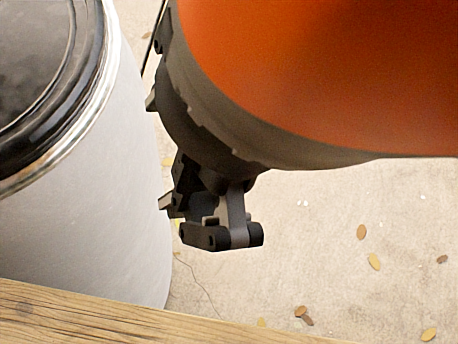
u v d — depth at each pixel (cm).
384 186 188.9
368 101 16.1
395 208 185.7
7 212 88.9
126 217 108.3
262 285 175.4
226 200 35.9
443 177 190.2
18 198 88.7
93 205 98.4
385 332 169.4
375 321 170.8
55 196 91.9
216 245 35.5
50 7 95.5
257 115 21.8
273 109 20.1
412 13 12.8
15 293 85.2
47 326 83.2
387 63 14.3
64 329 83.1
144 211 115.3
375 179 189.9
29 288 85.5
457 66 13.8
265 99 19.7
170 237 146.9
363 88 15.5
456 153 18.6
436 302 173.1
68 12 95.1
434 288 174.9
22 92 88.7
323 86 16.4
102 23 93.3
